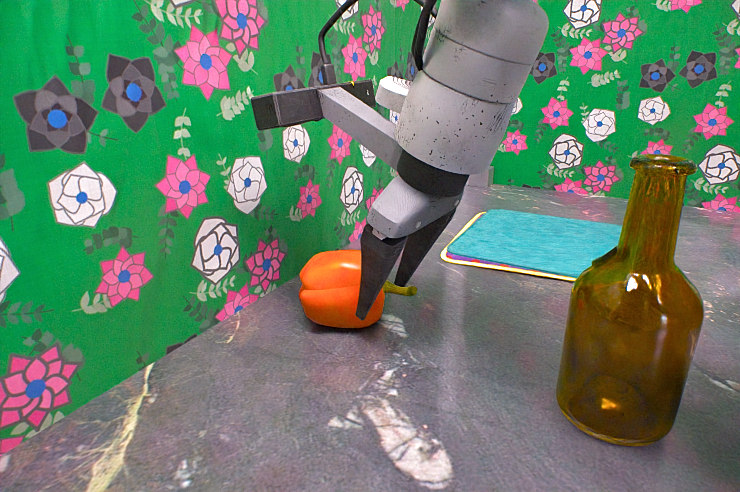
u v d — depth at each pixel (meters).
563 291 0.523
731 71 0.714
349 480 0.294
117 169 0.355
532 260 0.588
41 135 0.304
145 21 0.353
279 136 0.506
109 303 0.367
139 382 0.387
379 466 0.304
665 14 0.733
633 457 0.304
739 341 0.423
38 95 0.298
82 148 0.329
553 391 0.368
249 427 0.338
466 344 0.431
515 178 0.941
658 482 0.285
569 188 0.895
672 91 0.763
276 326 0.467
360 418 0.345
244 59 0.445
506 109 0.311
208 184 0.434
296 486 0.290
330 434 0.331
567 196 0.872
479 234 0.677
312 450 0.317
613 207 0.806
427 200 0.348
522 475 0.294
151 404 0.362
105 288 0.362
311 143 0.556
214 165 0.436
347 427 0.337
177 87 0.387
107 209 0.353
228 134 0.444
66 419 0.346
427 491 0.285
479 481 0.291
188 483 0.293
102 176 0.345
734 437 0.316
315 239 0.596
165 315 0.416
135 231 0.377
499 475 0.294
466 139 0.311
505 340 0.436
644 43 0.760
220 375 0.395
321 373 0.396
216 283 0.463
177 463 0.308
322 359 0.414
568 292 0.521
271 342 0.441
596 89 0.818
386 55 0.670
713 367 0.389
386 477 0.295
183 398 0.368
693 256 0.605
